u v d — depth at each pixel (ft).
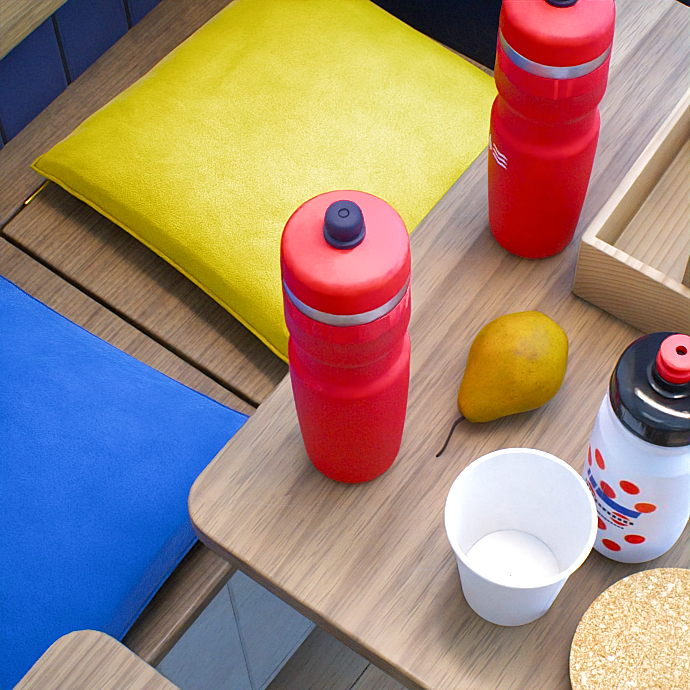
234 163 4.501
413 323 3.463
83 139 4.661
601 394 3.353
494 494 3.038
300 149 4.501
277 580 3.136
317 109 4.572
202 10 5.292
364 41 4.728
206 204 4.453
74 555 3.857
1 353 4.143
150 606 4.108
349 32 4.746
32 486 3.925
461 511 2.983
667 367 2.614
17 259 4.737
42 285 4.681
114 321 4.604
